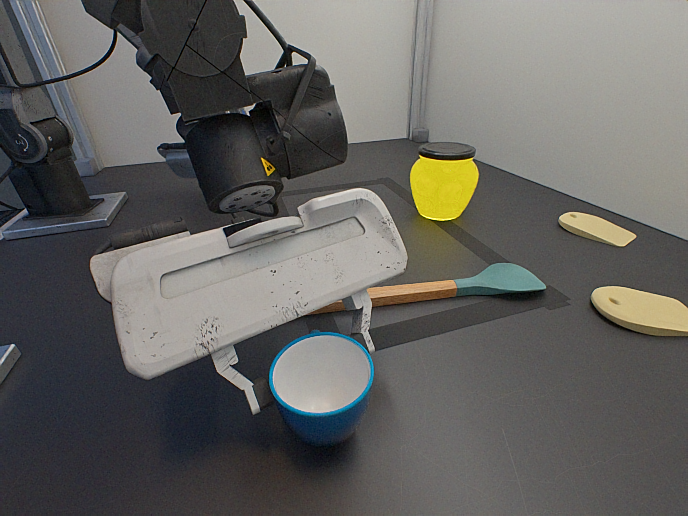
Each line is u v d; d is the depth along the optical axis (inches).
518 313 13.80
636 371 11.16
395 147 39.59
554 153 25.45
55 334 13.45
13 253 19.44
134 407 10.49
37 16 27.52
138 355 7.36
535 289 14.22
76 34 29.86
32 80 20.02
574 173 24.21
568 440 9.24
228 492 8.35
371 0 35.43
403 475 8.58
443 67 36.36
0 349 12.00
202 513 7.98
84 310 14.73
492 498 8.09
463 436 9.42
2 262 18.57
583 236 19.27
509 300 14.52
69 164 22.00
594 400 10.28
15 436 9.77
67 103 30.73
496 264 15.99
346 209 9.88
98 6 6.87
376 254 10.13
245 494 8.30
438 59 36.94
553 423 9.68
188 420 10.06
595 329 12.89
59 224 21.39
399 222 21.67
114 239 8.09
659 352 11.83
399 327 13.25
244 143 8.88
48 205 22.15
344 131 9.63
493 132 31.05
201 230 21.43
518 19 26.36
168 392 10.94
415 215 22.56
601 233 19.06
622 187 21.30
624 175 21.07
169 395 10.84
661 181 19.26
